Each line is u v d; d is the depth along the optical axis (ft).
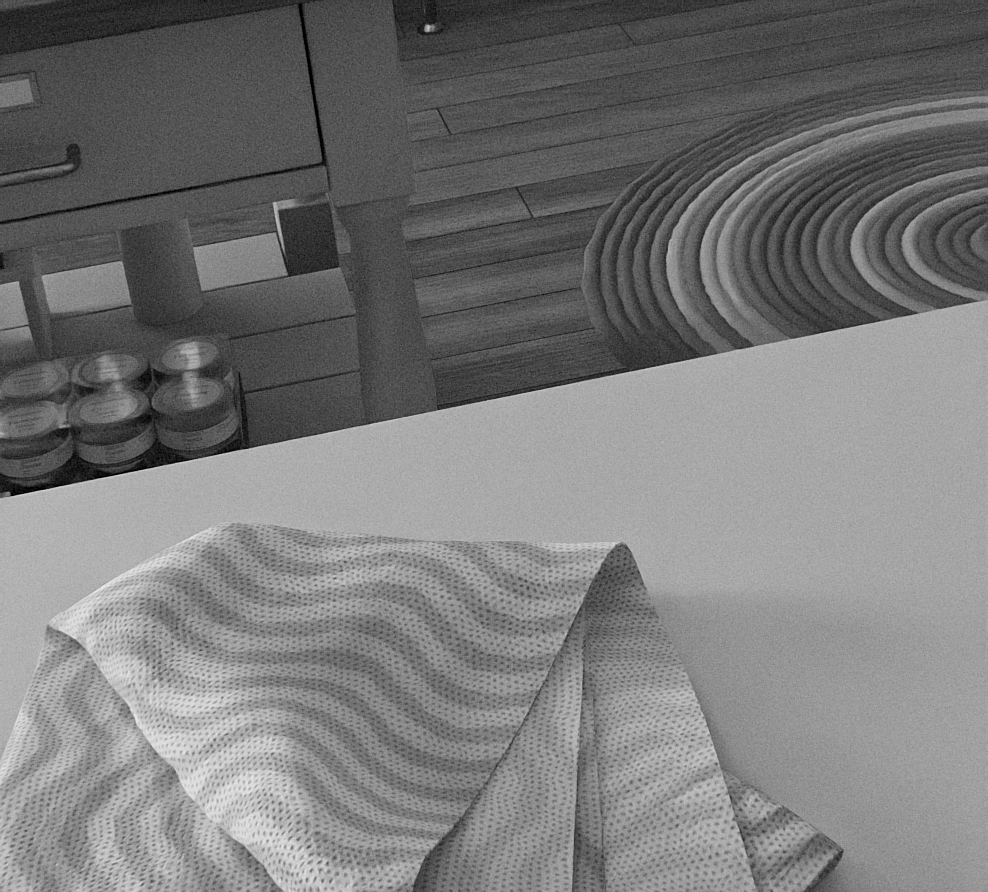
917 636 1.741
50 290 7.386
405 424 2.122
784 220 8.708
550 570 1.775
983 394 2.059
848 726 1.652
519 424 2.099
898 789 1.584
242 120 4.519
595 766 1.617
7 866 1.565
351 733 1.625
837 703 1.677
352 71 4.519
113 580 1.826
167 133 4.497
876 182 8.935
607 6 11.169
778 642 1.753
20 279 6.703
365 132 4.596
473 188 9.341
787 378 2.124
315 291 7.171
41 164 4.469
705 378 2.140
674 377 2.148
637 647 1.749
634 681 1.700
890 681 1.694
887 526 1.882
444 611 1.747
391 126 4.602
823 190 8.920
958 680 1.687
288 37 4.449
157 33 4.382
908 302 7.997
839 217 8.684
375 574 1.783
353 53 4.499
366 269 4.813
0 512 2.055
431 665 1.708
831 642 1.746
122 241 6.948
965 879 1.496
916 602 1.781
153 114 4.469
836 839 1.544
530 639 1.725
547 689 1.691
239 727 1.613
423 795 1.573
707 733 1.616
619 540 1.906
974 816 1.550
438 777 1.598
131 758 1.663
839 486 1.945
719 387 2.122
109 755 1.670
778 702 1.686
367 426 2.126
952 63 10.020
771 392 2.103
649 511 1.941
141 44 4.386
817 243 8.524
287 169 4.603
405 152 4.640
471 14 11.275
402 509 1.987
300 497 2.023
